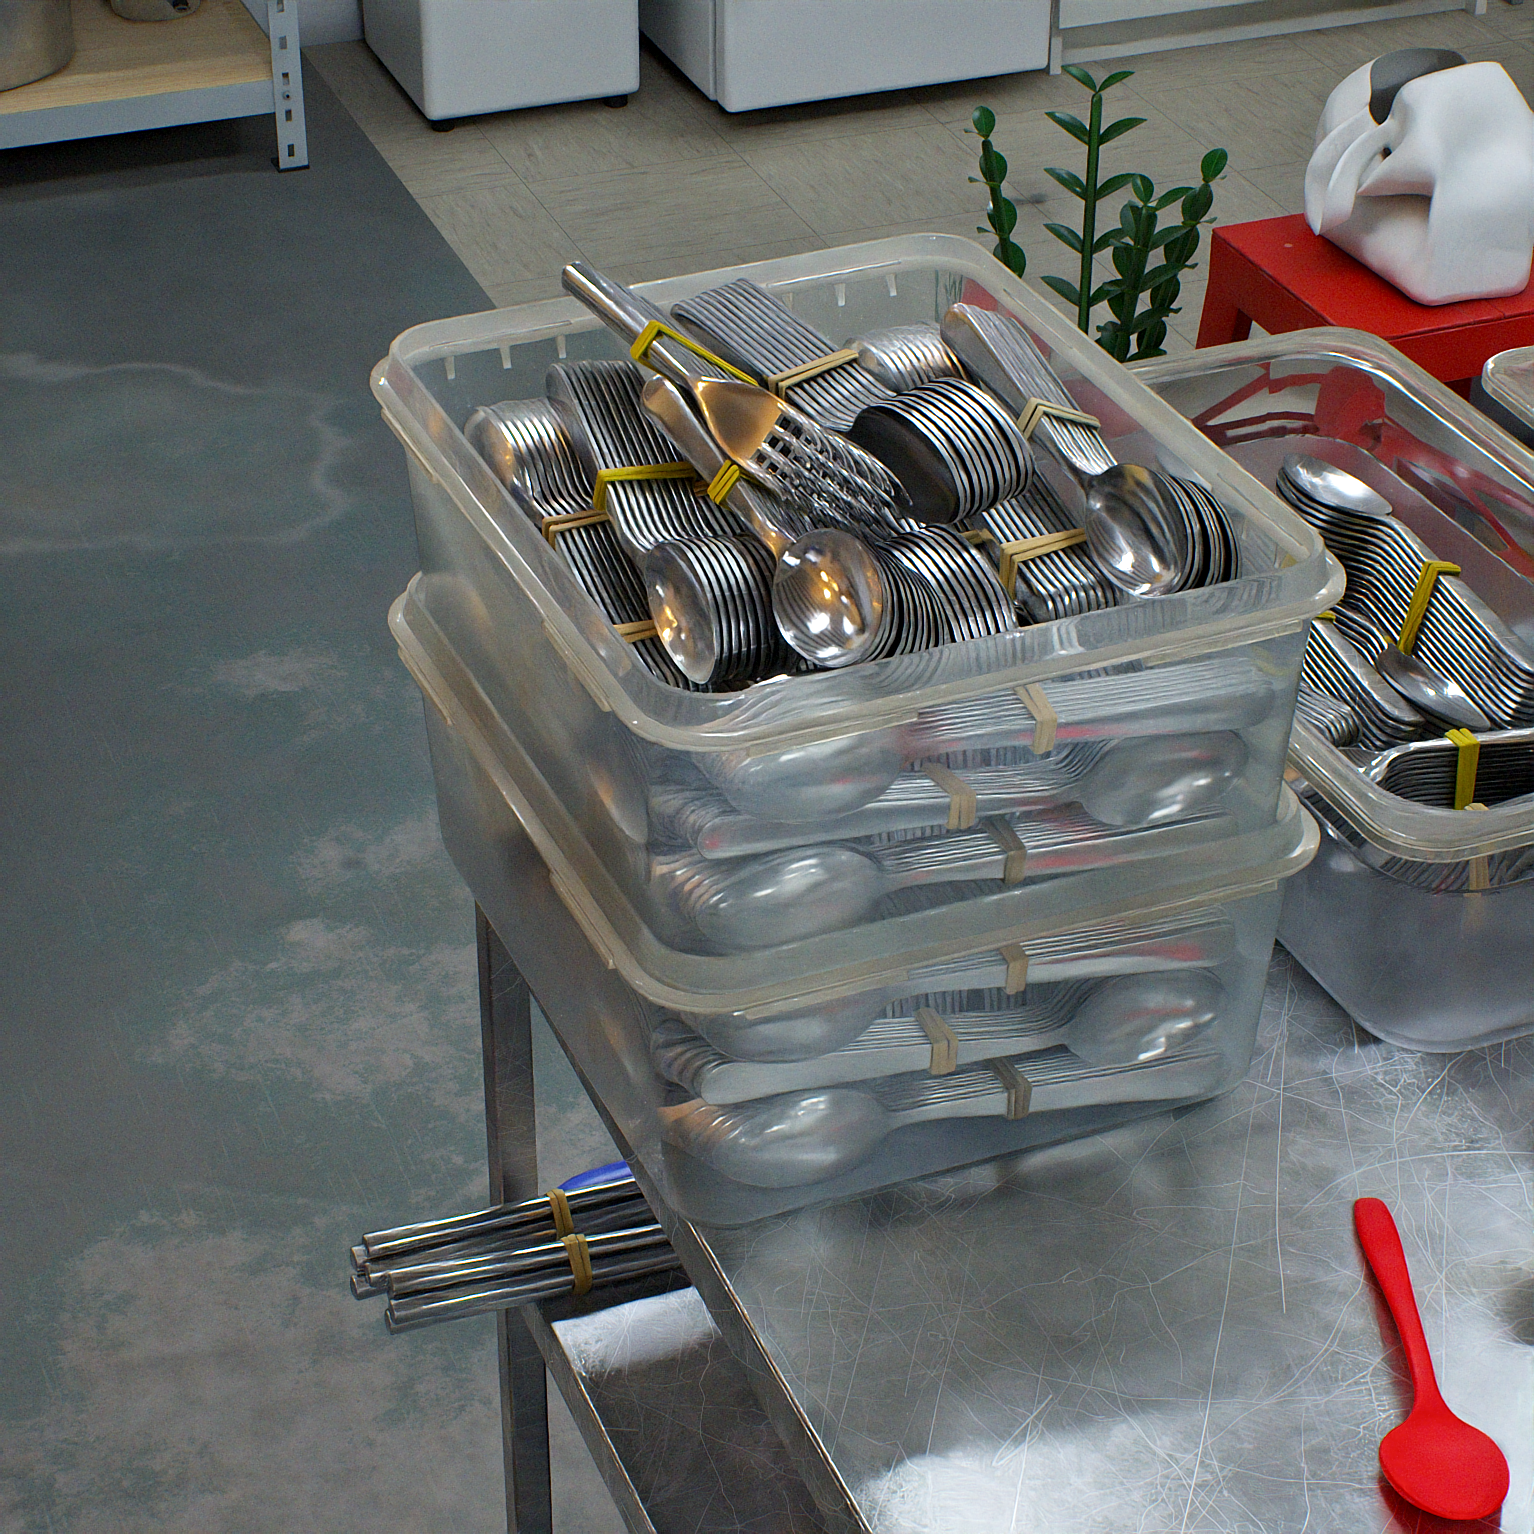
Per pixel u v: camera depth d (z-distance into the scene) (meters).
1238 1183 1.117
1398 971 1.216
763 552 1.062
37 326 4.330
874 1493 0.999
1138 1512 0.993
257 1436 2.658
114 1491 2.608
